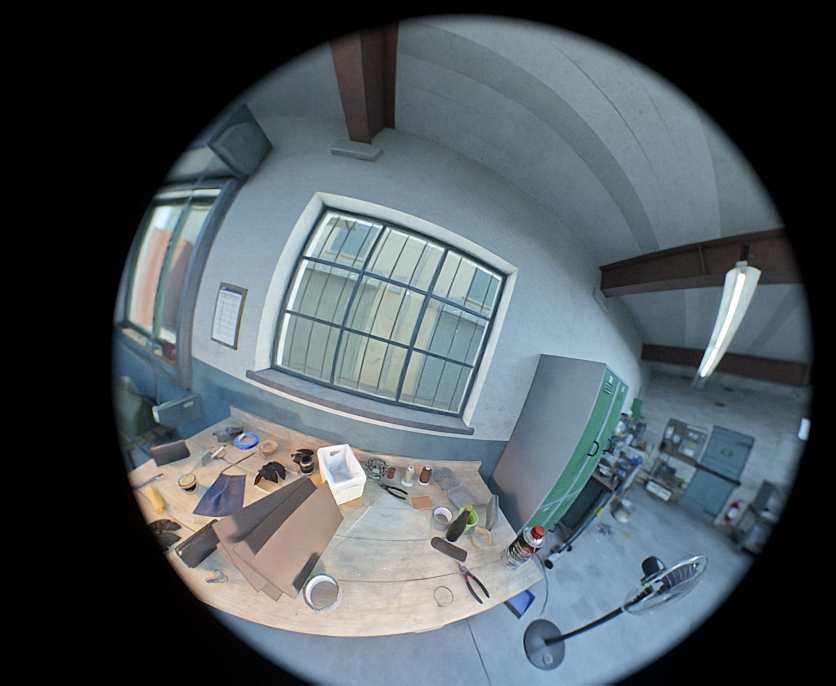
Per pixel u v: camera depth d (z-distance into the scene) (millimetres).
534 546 323
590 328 1170
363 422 698
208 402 309
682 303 765
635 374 1949
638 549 640
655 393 2458
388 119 308
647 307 1176
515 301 862
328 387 712
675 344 1327
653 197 311
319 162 321
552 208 798
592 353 1236
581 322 1108
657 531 769
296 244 468
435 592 225
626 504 1257
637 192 354
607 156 279
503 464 987
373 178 468
